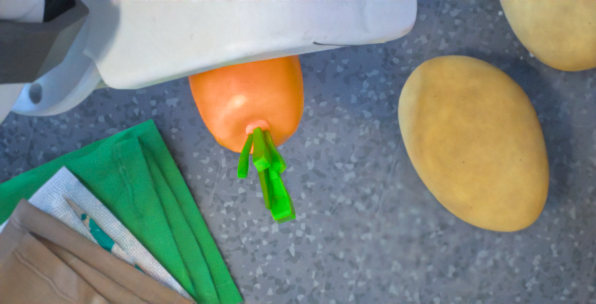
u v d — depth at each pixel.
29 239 0.476
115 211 0.488
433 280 0.492
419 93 0.465
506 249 0.493
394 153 0.494
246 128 0.400
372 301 0.492
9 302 0.478
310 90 0.495
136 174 0.488
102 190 0.488
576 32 0.451
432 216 0.493
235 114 0.393
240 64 0.396
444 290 0.492
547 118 0.495
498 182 0.449
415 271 0.493
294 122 0.403
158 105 0.495
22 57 0.277
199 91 0.404
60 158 0.491
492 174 0.448
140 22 0.304
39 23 0.278
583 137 0.495
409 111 0.468
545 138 0.495
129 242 0.485
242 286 0.492
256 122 0.398
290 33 0.291
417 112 0.462
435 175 0.458
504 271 0.493
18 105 0.342
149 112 0.494
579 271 0.493
